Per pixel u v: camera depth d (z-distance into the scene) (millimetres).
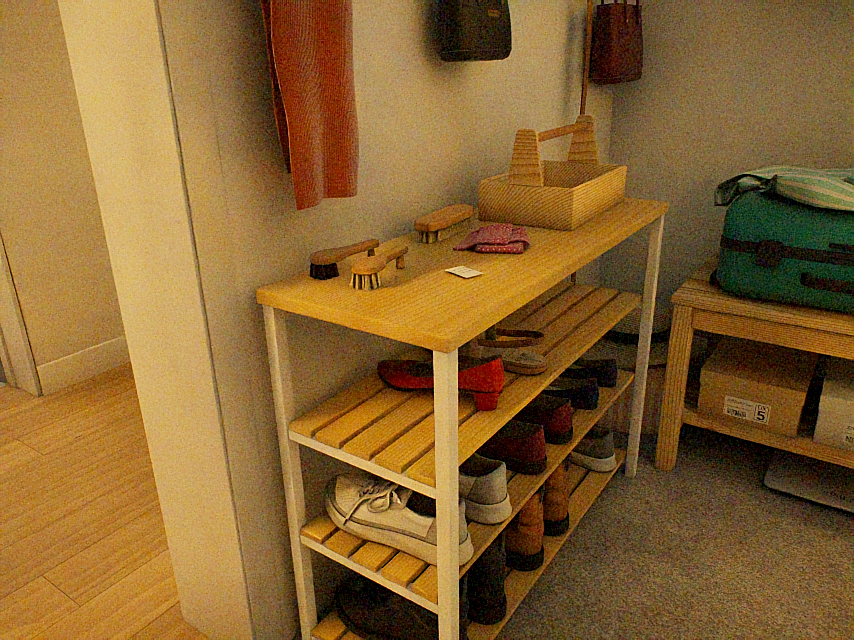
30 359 2050
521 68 1487
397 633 1088
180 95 801
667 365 1559
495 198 1241
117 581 1344
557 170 1462
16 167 1915
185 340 939
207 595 1153
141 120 838
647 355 1510
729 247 1434
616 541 1419
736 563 1350
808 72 1679
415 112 1199
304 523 1074
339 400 1055
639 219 1255
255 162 923
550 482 1302
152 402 1051
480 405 1012
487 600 1129
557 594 1284
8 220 1925
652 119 1931
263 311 938
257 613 1098
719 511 1503
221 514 1035
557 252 1059
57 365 2119
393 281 942
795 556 1365
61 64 1962
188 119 816
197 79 816
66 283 2099
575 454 1575
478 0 1122
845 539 1408
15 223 1942
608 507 1525
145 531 1485
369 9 1050
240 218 920
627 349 1804
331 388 1154
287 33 806
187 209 844
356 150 951
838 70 1642
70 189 2053
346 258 1055
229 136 879
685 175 1927
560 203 1174
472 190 1415
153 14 762
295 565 1100
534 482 1165
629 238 2081
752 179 1504
